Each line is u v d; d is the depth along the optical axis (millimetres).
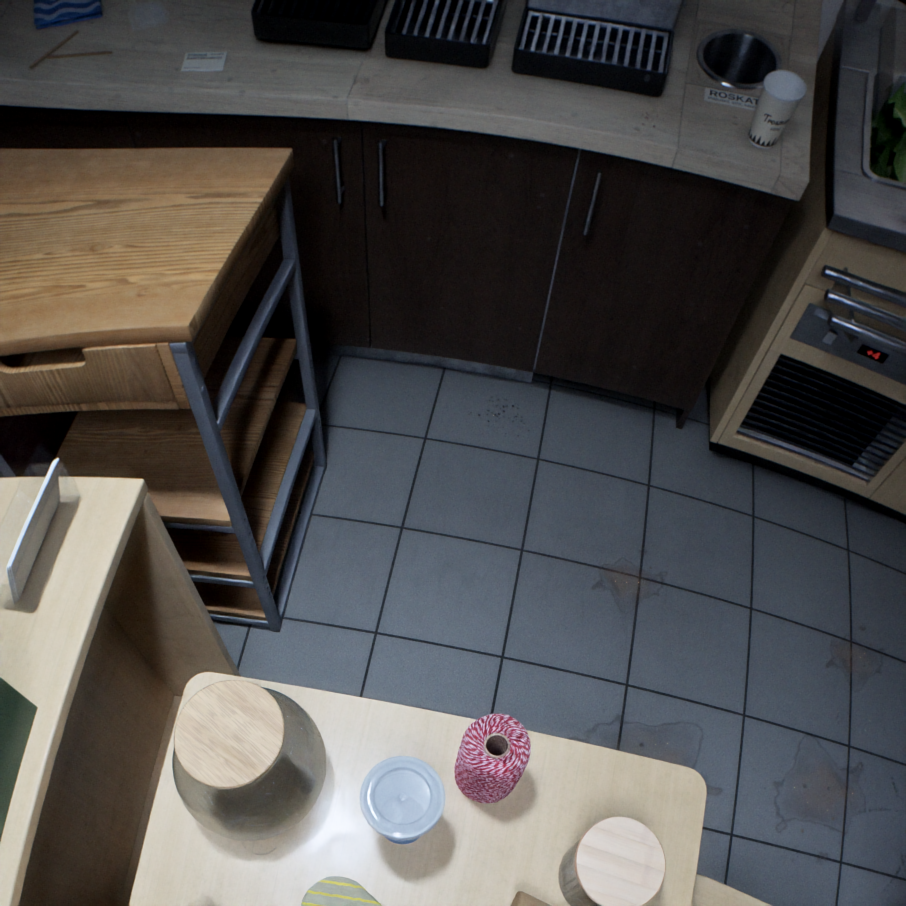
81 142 1103
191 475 1315
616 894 842
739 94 977
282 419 1570
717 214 1086
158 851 964
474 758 851
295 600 1783
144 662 1449
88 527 849
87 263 819
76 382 910
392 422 1846
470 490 1819
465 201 1202
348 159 1120
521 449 1836
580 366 1687
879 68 984
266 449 1559
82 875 1383
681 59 989
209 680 990
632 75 949
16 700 770
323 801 971
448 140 1050
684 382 1638
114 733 1391
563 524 1808
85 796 1327
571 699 1754
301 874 961
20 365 969
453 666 1763
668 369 1608
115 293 808
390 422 1846
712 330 1422
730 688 1759
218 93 981
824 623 1783
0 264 825
